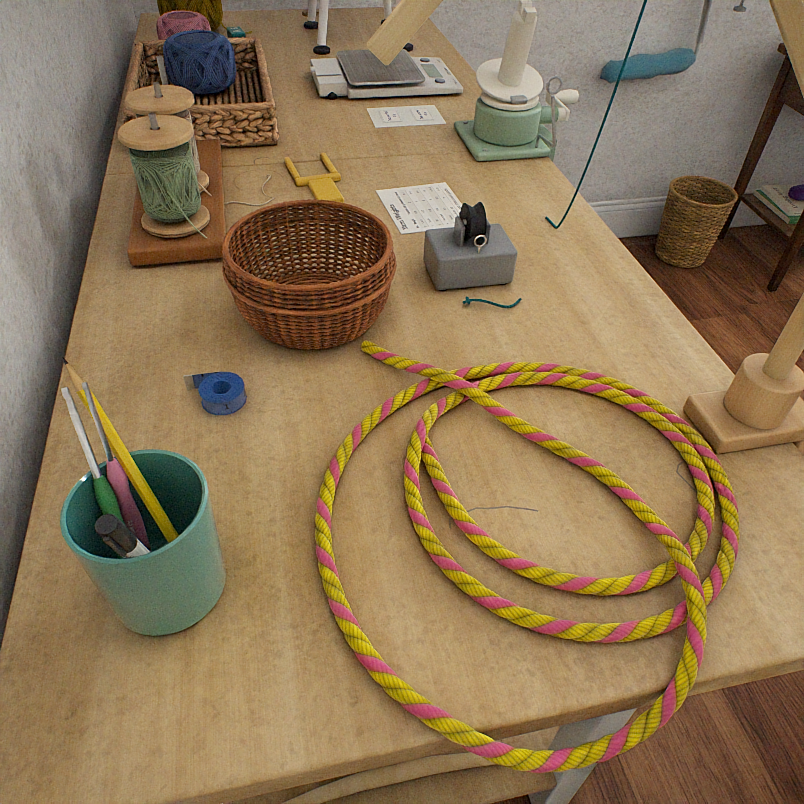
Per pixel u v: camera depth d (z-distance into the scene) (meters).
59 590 0.431
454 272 0.670
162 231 0.691
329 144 0.936
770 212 2.036
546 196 0.844
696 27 1.798
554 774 0.878
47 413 0.622
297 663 0.401
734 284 2.040
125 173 0.856
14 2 0.682
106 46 1.129
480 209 0.654
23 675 0.391
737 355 1.792
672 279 2.049
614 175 2.065
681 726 1.093
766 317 1.921
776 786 1.033
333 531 0.470
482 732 0.380
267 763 0.361
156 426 0.538
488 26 1.680
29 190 0.653
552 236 0.773
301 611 0.426
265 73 0.966
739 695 1.133
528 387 0.585
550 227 0.788
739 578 0.453
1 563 0.488
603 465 0.509
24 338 0.589
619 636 0.410
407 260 0.727
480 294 0.685
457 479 0.508
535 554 0.462
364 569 0.449
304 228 0.671
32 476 0.567
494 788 0.866
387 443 0.532
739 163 2.135
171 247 0.688
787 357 0.497
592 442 0.540
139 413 0.548
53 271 0.693
